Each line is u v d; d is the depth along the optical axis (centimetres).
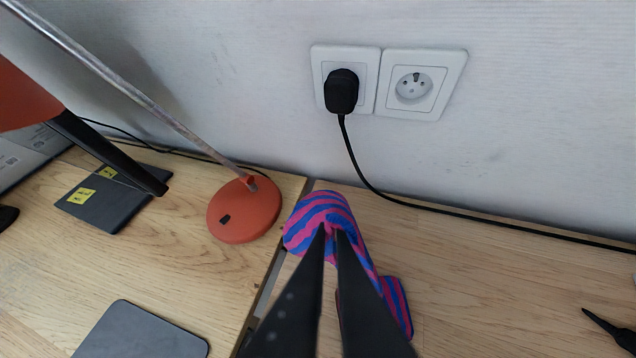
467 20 16.9
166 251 35.6
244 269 32.5
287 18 21.0
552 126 21.5
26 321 30.7
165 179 44.6
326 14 19.7
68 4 27.7
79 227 40.3
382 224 34.9
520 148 24.6
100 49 32.9
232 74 28.9
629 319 24.6
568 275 27.9
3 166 46.5
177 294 31.2
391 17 18.3
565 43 16.2
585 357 23.0
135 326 28.7
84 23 29.6
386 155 32.5
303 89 27.3
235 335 27.4
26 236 40.2
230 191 39.5
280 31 22.2
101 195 43.1
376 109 25.4
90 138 21.7
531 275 28.4
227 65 27.9
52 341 28.8
